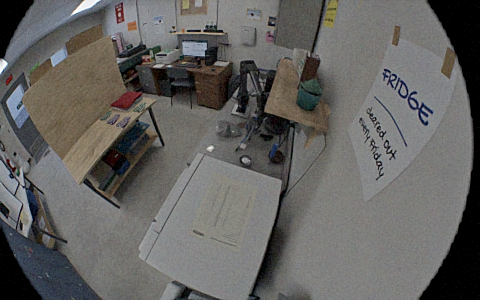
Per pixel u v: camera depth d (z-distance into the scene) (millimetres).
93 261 897
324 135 484
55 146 805
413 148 99
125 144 1593
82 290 447
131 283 886
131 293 800
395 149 141
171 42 2630
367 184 196
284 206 714
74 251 859
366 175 207
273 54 2239
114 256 1041
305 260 291
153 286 931
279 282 345
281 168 912
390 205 122
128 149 1557
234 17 1956
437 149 50
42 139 1862
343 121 363
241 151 985
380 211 139
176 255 354
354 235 176
